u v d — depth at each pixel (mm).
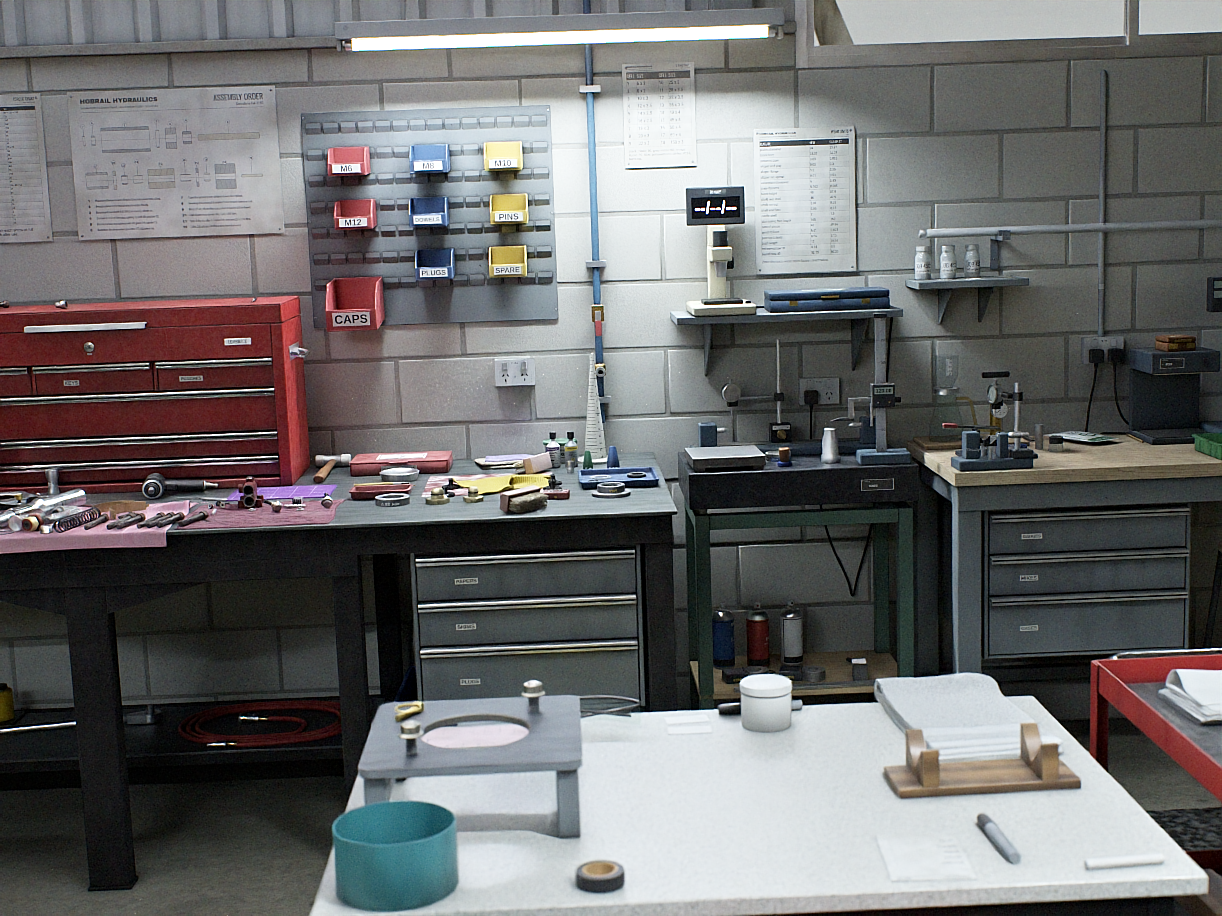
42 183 4780
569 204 4844
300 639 5017
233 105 4764
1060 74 4831
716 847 2175
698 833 2225
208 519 4069
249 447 4541
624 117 4805
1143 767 4701
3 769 4476
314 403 4909
